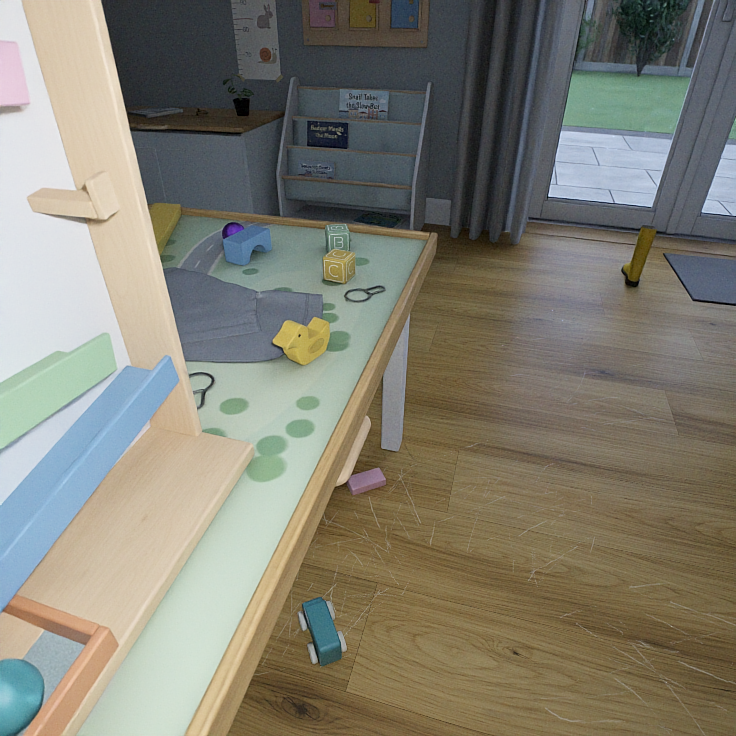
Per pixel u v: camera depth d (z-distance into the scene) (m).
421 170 2.134
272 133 2.203
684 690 0.762
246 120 2.081
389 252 0.897
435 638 0.834
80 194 0.324
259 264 0.853
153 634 0.347
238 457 0.466
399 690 0.768
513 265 2.054
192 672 0.327
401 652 0.815
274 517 0.431
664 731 0.716
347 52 2.133
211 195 2.163
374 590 0.904
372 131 2.152
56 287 0.363
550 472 1.138
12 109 0.306
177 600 0.369
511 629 0.846
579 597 0.892
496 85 1.891
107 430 0.363
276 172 2.190
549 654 0.811
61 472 0.364
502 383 1.408
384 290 0.772
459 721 0.732
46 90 0.326
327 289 0.779
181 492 0.432
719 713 0.733
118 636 0.330
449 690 0.767
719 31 1.890
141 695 0.315
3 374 0.332
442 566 0.944
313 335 0.608
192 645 0.342
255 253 0.892
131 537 0.394
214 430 0.519
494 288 1.884
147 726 0.301
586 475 1.130
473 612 0.871
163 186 2.207
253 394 0.568
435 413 1.303
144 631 0.349
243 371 0.603
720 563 0.944
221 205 2.177
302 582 0.916
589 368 1.469
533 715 0.738
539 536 0.998
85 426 0.397
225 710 0.311
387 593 0.900
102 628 0.311
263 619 0.354
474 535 1.001
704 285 1.909
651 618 0.858
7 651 0.316
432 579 0.922
